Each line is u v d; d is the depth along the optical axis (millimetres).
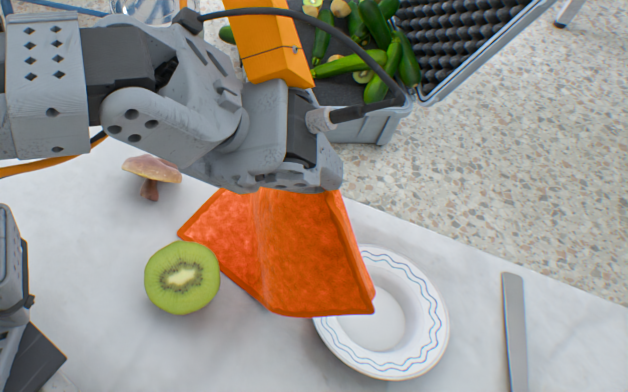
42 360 375
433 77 1413
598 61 1788
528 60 1783
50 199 505
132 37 227
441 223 1412
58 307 444
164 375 415
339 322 437
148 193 492
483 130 1602
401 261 451
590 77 1743
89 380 411
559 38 1851
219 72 262
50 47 215
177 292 425
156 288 428
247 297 453
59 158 241
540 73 1749
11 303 317
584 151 1564
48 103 200
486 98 1678
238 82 272
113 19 233
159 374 415
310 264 373
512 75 1740
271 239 392
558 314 450
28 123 203
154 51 248
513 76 1738
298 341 432
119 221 493
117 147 542
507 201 1457
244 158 259
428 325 422
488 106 1659
